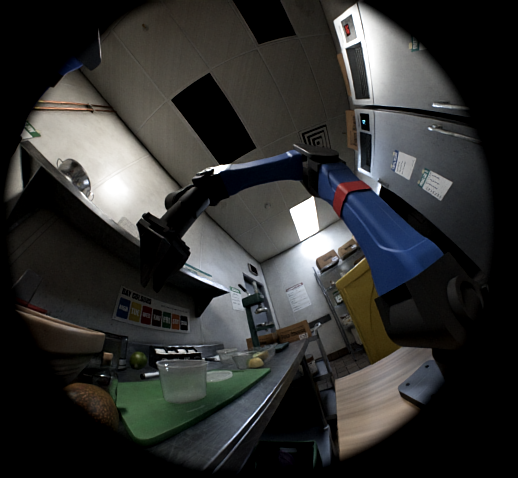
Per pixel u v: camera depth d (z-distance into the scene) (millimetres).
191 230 1433
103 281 365
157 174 1206
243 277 2238
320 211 2572
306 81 895
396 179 653
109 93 459
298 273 2728
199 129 1173
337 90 946
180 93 808
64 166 169
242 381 178
